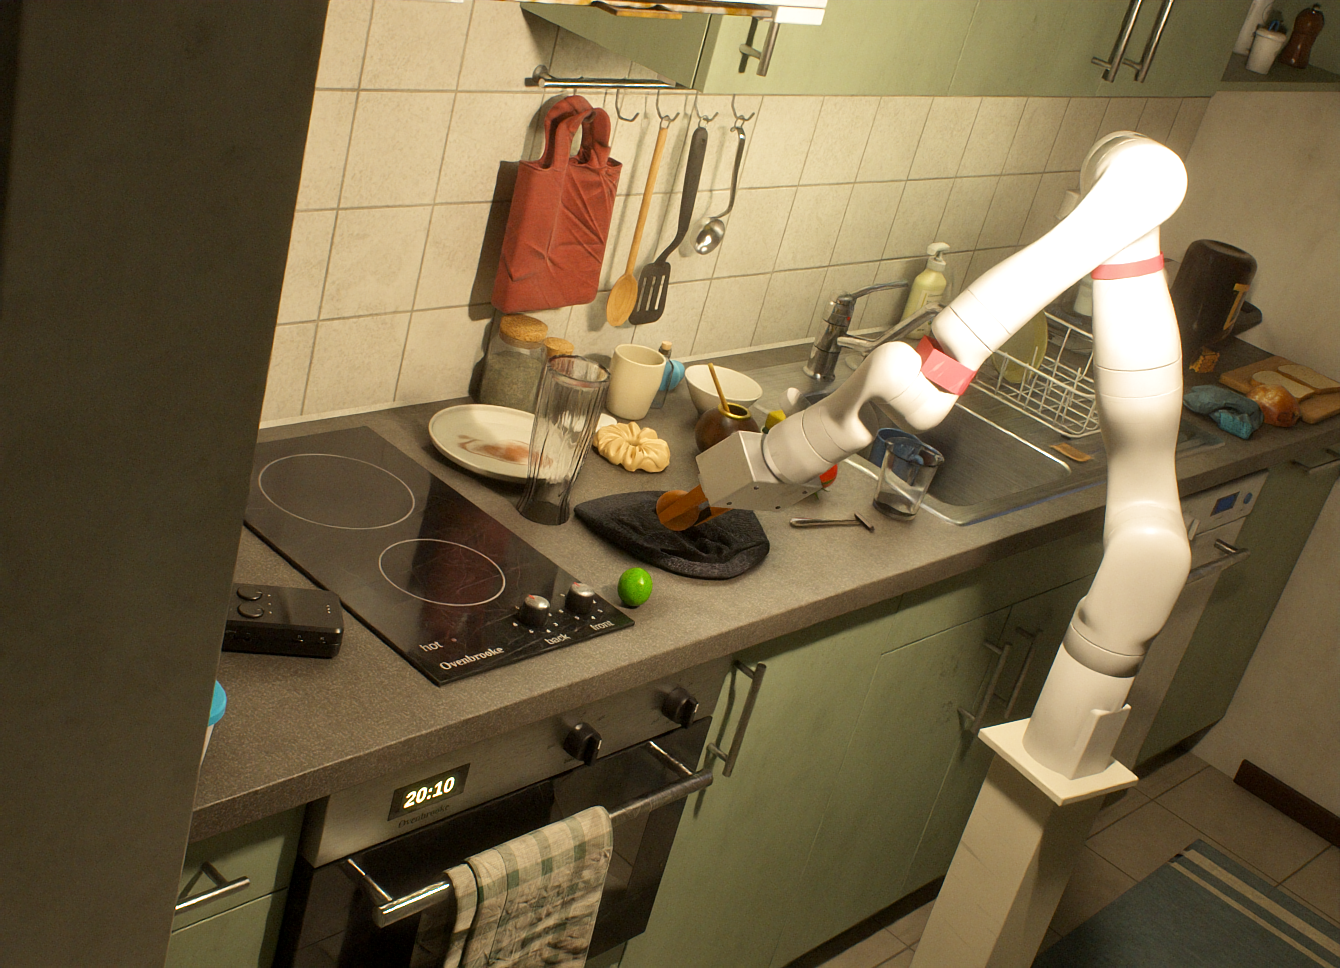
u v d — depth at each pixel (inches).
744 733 85.82
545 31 87.50
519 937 74.80
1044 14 95.90
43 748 38.47
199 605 39.73
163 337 35.40
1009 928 83.28
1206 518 122.66
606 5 63.31
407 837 70.67
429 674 70.32
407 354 91.43
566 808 78.53
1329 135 138.59
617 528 84.76
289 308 84.19
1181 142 144.52
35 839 39.63
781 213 109.22
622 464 92.65
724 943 100.27
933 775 110.97
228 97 33.78
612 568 82.56
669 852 87.79
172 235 34.38
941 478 115.90
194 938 65.64
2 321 32.63
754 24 78.86
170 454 37.00
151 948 44.33
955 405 114.64
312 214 82.43
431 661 71.11
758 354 113.62
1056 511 102.69
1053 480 110.42
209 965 67.08
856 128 110.62
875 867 111.36
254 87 34.10
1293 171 140.92
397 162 84.64
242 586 70.07
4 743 37.61
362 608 73.38
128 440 36.03
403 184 85.59
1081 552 110.80
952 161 120.65
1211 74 113.80
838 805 102.55
